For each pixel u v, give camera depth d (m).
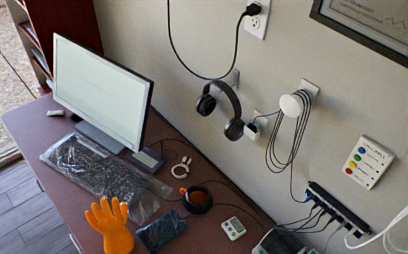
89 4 1.668
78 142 1.525
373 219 0.898
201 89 1.266
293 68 0.865
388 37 0.630
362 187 0.875
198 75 1.127
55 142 1.547
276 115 1.004
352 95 0.767
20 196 2.342
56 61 1.474
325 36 0.749
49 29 1.616
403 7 0.586
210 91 1.224
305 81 0.848
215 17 1.008
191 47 1.184
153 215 1.317
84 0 1.639
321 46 0.769
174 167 1.449
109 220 1.048
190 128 1.495
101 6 1.619
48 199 2.328
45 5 1.537
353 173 0.858
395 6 0.595
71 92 1.494
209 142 1.418
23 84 3.085
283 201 1.193
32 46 2.035
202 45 1.127
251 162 1.235
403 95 0.675
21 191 2.367
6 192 2.361
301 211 1.137
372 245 0.948
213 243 1.246
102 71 1.338
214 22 1.023
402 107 0.688
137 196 1.350
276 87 0.947
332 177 0.943
